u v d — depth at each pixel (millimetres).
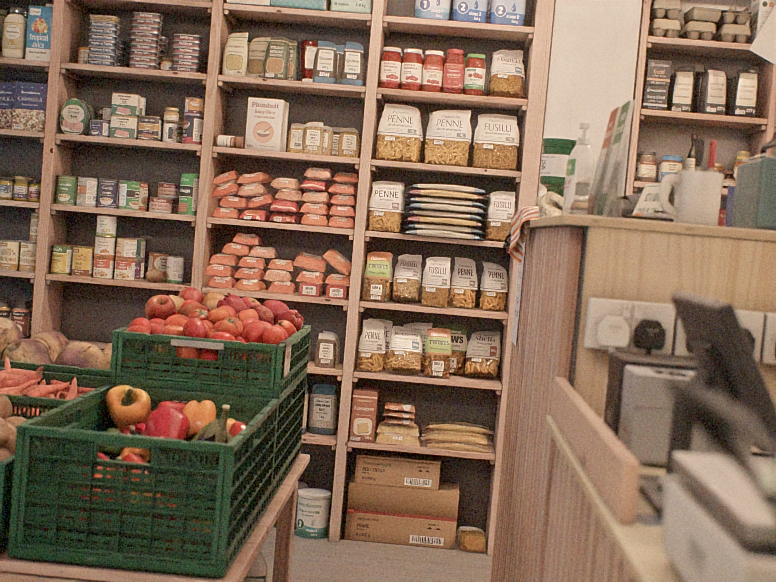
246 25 4498
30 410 2577
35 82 4542
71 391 2800
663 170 4269
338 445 4333
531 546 2281
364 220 4289
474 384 4307
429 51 4269
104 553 2151
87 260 4363
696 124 4406
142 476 2153
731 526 912
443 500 4364
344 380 4320
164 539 2157
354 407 4341
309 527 4351
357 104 4496
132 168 4543
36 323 4357
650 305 2028
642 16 4222
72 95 4483
